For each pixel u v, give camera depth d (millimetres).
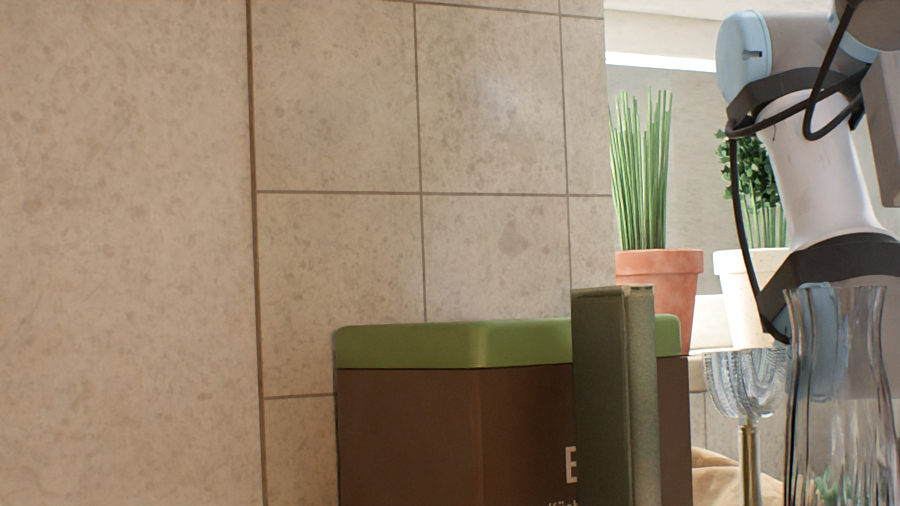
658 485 1114
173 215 1321
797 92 1375
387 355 1279
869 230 1308
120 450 1285
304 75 1388
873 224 1321
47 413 1252
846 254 1297
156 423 1303
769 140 1391
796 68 1385
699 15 1914
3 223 1240
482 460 1204
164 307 1313
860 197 1342
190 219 1329
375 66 1429
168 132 1322
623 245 1707
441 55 1468
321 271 1388
